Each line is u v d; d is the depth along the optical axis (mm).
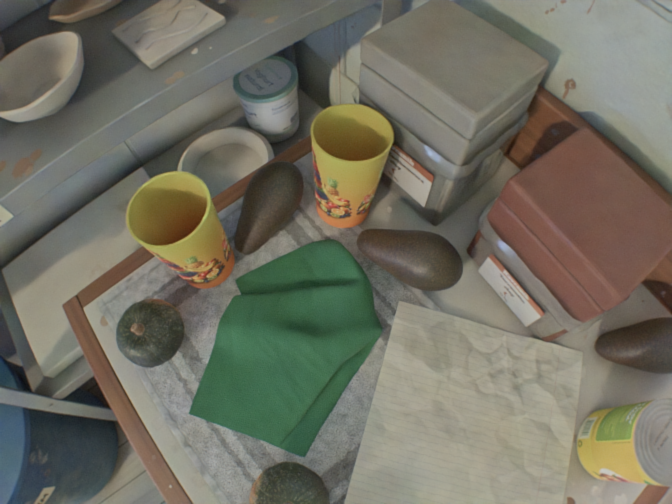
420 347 430
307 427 391
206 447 393
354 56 729
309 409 402
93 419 965
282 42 441
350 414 404
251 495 340
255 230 450
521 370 419
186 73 397
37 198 371
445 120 353
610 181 342
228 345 431
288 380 408
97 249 731
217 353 431
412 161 427
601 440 341
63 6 456
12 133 377
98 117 377
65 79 344
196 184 386
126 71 404
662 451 286
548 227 330
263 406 403
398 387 413
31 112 338
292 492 331
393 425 398
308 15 434
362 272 441
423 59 352
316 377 399
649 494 356
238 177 801
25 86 385
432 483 374
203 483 382
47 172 360
